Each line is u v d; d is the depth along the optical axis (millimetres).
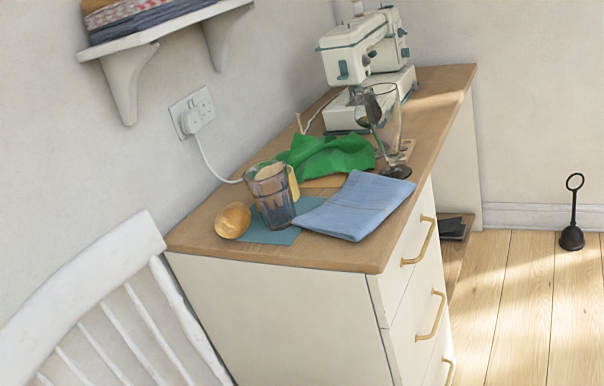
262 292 899
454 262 1719
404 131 1202
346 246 808
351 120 1232
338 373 971
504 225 1995
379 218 838
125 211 885
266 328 968
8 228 631
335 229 822
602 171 1725
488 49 1633
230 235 870
